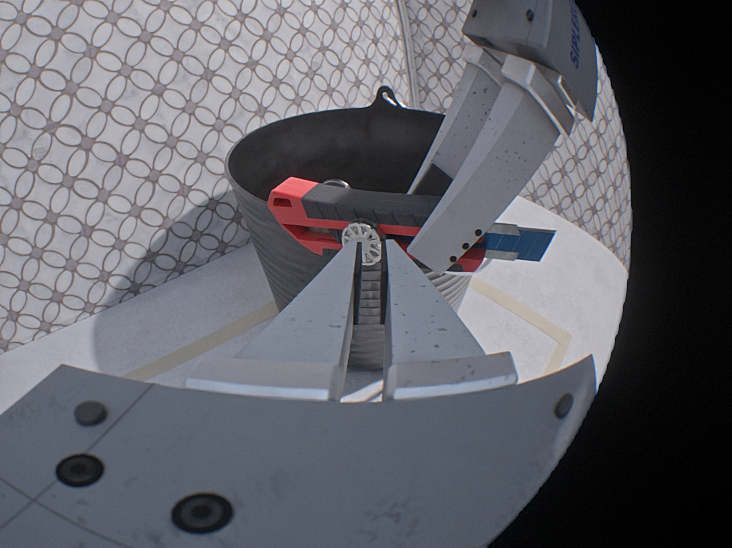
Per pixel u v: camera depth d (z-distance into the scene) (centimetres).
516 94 10.3
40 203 55.2
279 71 65.2
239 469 5.0
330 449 5.1
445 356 7.4
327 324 10.2
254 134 52.7
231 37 59.5
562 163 47.2
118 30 52.0
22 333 59.7
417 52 75.2
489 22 12.9
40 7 45.9
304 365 8.0
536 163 10.7
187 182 64.4
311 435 5.5
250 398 6.7
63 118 52.9
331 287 12.4
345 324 10.0
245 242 73.2
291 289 40.2
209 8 56.4
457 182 14.0
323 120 57.2
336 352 8.8
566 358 26.9
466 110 16.4
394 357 8.0
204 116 62.0
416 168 53.4
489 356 6.2
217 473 5.0
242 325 55.1
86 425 6.3
